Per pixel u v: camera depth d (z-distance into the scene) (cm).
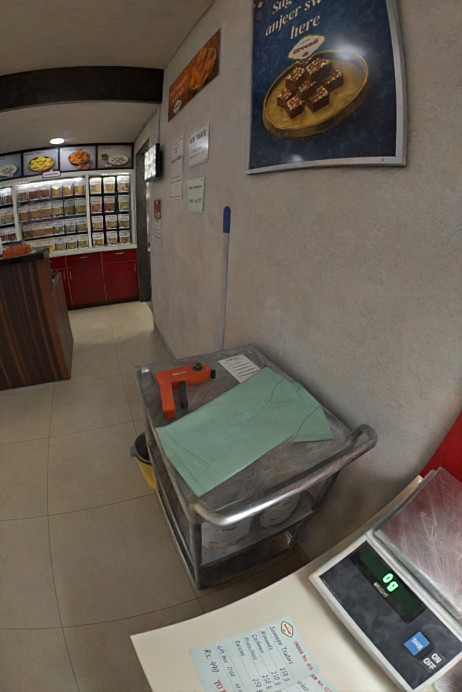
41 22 66.7
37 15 59.6
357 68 38.2
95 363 237.8
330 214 61.5
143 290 383.4
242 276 108.1
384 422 55.3
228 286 120.9
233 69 80.9
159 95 167.9
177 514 73.5
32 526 95.5
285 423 67.0
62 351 198.9
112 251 343.0
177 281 194.1
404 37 25.4
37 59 103.8
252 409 71.7
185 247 166.9
